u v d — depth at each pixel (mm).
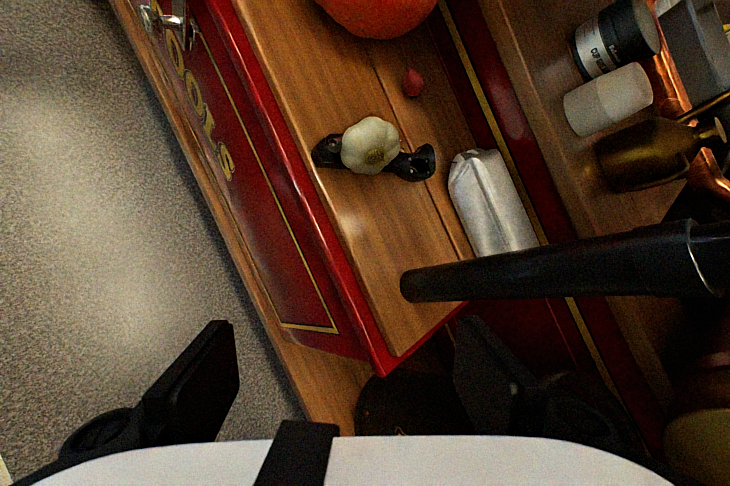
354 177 274
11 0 836
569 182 356
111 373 765
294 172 259
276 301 444
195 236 929
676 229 129
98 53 904
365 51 319
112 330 782
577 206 359
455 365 114
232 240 496
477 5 376
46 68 836
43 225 761
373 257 266
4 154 758
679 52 559
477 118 424
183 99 436
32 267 736
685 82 565
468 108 428
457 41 407
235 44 256
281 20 269
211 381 92
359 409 526
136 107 922
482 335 96
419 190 316
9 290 712
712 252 120
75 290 764
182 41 306
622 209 411
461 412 362
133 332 803
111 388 760
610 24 401
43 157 790
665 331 387
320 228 260
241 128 312
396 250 282
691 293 127
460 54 410
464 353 105
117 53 929
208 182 495
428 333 299
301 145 255
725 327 361
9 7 831
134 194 870
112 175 853
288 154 259
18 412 684
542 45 386
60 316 742
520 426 75
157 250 869
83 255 785
